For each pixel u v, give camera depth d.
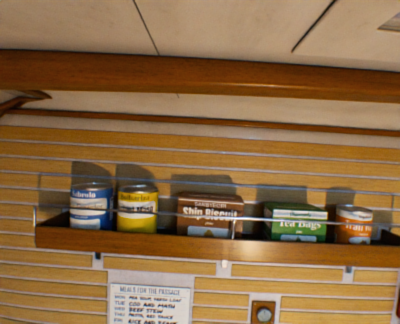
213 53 0.365
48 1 0.250
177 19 0.275
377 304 0.788
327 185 0.770
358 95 0.398
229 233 0.644
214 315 0.788
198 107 0.740
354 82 0.382
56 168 0.766
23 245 0.777
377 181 0.770
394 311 0.793
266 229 0.694
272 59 0.373
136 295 0.783
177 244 0.609
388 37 0.272
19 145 0.763
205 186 0.769
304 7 0.238
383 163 0.771
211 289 0.784
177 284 0.787
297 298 0.786
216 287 0.784
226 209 0.642
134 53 0.381
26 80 0.384
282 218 0.642
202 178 0.768
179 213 0.612
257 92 0.410
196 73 0.382
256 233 0.780
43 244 0.608
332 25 0.258
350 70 0.382
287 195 0.771
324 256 0.611
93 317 0.788
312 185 0.770
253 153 0.769
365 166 0.767
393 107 0.630
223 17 0.266
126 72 0.381
